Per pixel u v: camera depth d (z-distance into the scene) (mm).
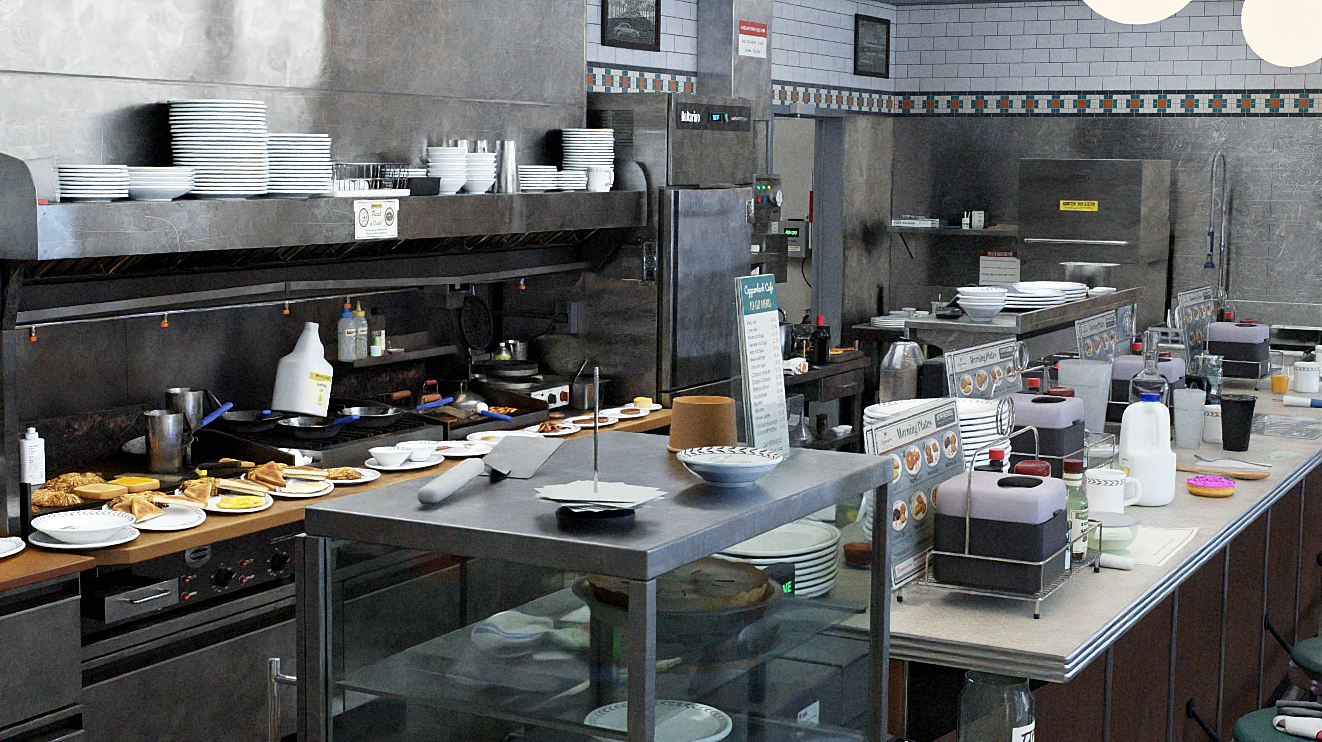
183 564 4814
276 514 4810
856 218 10439
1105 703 3991
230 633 5022
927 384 4430
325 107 5547
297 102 5432
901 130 10834
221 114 4826
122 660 4685
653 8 8185
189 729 4875
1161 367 4843
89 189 4470
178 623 4817
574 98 6810
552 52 6658
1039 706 3550
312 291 5601
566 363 7099
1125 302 5619
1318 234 9771
